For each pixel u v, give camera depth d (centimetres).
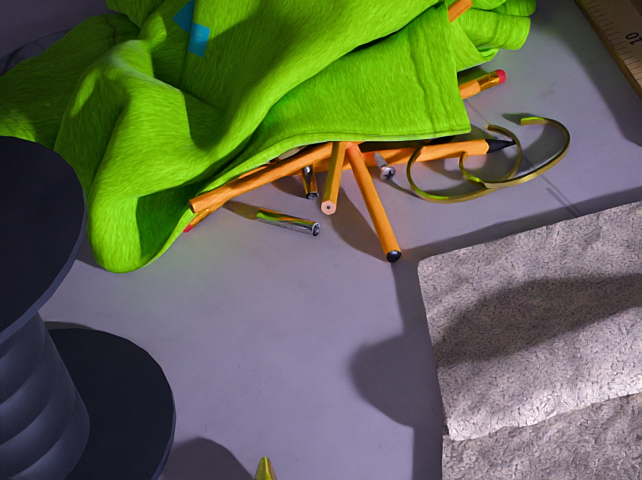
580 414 67.4
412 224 79.3
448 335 72.5
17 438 69.0
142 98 80.9
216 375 75.0
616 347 67.8
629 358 67.4
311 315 76.4
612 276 72.5
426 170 82.0
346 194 82.2
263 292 78.4
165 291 80.2
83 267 83.2
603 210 76.6
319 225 80.4
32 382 68.6
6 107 87.9
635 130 80.2
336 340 74.7
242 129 79.6
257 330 76.5
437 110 79.4
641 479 64.1
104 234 81.3
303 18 80.4
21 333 67.7
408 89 80.0
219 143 80.0
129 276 81.7
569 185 78.5
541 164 80.1
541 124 82.3
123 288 81.2
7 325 61.4
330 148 81.5
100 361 77.0
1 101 88.7
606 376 67.3
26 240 64.9
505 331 71.3
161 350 77.2
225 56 84.1
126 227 82.2
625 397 67.4
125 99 81.3
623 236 74.4
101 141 83.8
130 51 85.0
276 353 75.1
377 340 74.1
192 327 77.8
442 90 79.9
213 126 82.7
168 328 78.2
